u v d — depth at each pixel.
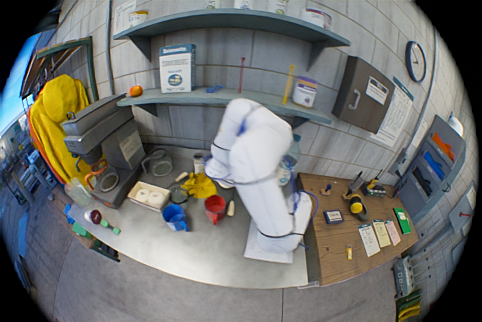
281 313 0.718
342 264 0.394
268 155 0.195
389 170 0.714
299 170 0.844
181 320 0.614
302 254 0.455
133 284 0.754
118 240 0.402
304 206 0.299
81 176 0.597
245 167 0.196
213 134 0.740
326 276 0.367
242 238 0.508
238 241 0.498
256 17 0.249
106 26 0.255
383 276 0.703
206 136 0.752
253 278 0.387
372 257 0.378
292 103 0.467
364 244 0.446
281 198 0.206
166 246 0.441
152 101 0.416
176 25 0.306
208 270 0.399
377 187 0.729
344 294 0.735
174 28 0.338
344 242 0.476
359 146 0.658
